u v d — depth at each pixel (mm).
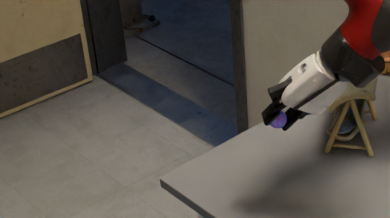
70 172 3075
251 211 1622
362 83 1377
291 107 1447
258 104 2767
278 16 2498
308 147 1802
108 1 3639
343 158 1755
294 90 1414
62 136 3302
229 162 1775
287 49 2527
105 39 3707
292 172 1725
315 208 1615
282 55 2558
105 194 2937
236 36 2692
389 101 1943
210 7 4298
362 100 1817
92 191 2959
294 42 2487
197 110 3387
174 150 3148
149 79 3654
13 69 3398
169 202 2866
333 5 2289
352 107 1694
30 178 3062
